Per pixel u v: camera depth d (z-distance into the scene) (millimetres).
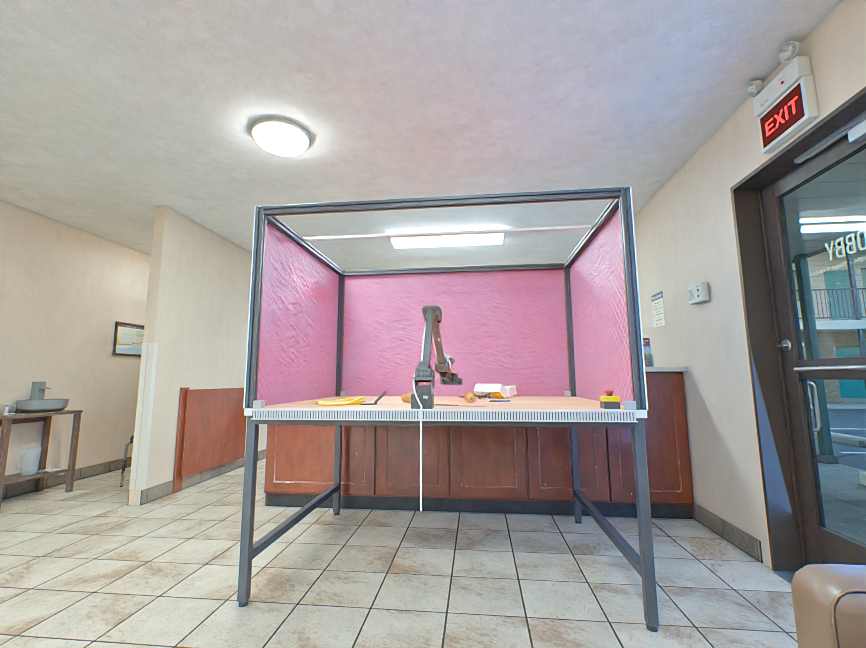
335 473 3091
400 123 2497
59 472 3641
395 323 3248
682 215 3028
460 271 3213
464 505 3115
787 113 1941
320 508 3220
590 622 1705
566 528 2768
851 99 1658
